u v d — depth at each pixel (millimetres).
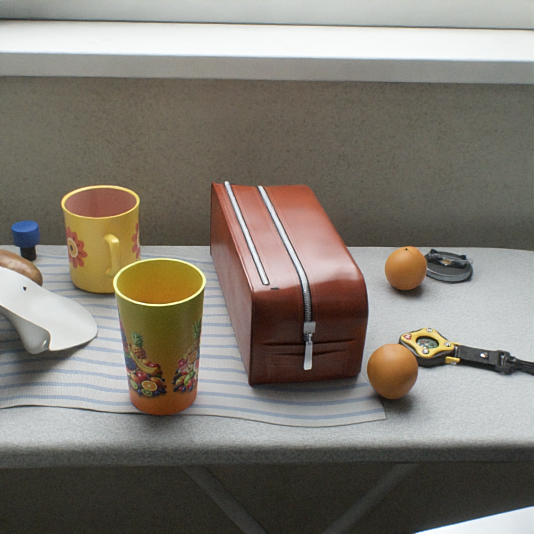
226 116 974
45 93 949
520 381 771
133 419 706
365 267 964
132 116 969
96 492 1292
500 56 932
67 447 677
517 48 970
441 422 714
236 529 1352
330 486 1309
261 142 994
